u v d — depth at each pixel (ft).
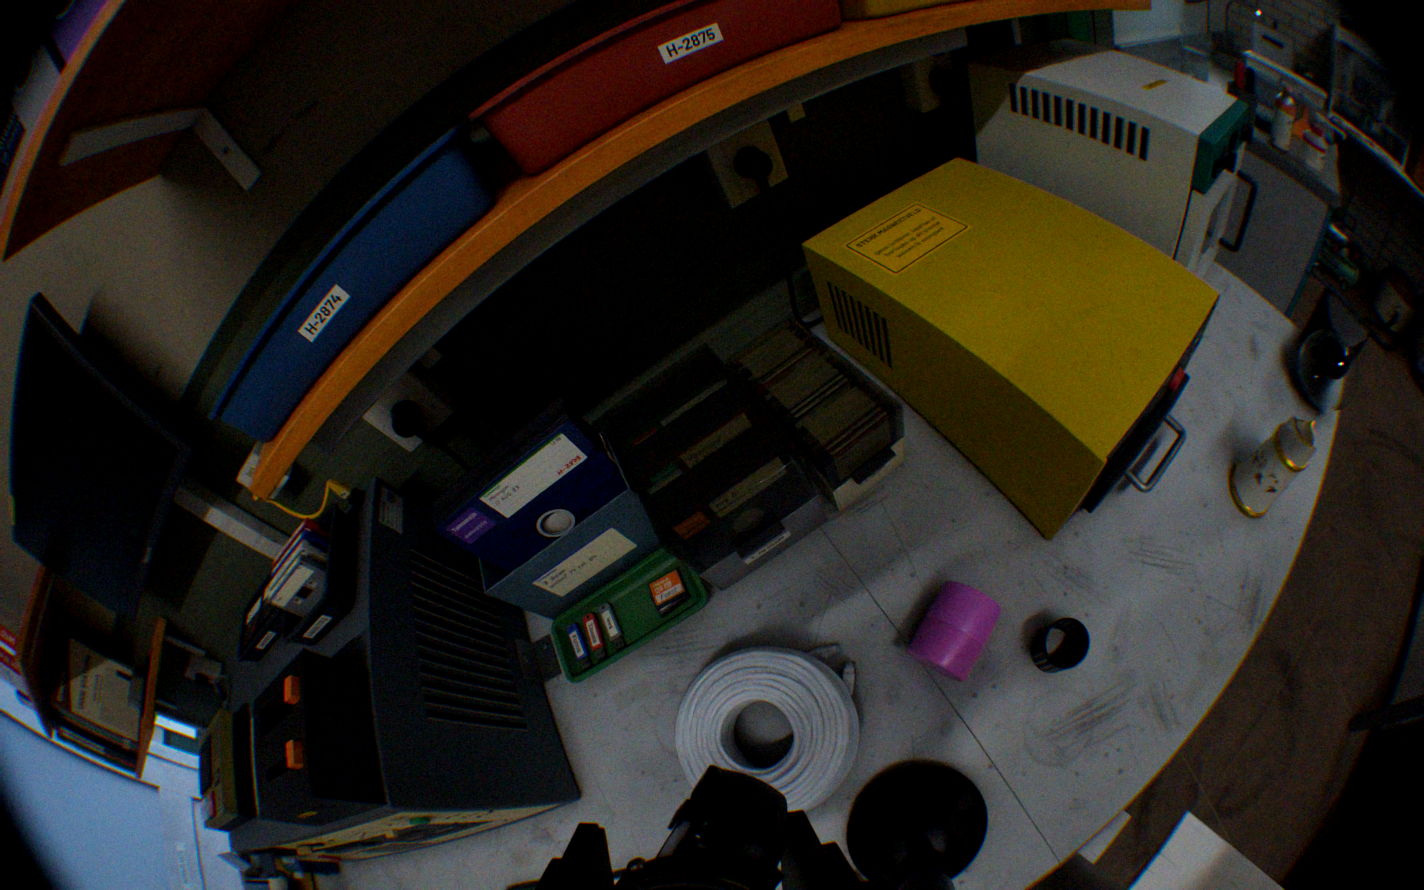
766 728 1.309
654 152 0.750
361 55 0.709
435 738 1.014
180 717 1.710
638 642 1.573
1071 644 1.030
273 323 0.585
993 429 1.214
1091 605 1.059
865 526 1.546
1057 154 1.200
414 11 0.696
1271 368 0.931
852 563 1.497
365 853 1.221
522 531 1.609
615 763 1.412
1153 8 1.198
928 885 0.466
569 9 0.907
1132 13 1.263
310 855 1.060
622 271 1.658
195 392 0.987
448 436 1.763
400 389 1.395
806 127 1.520
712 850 0.275
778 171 1.490
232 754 0.942
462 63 0.895
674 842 0.403
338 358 0.718
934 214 1.442
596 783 1.388
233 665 1.472
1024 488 1.212
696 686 1.301
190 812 1.804
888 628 1.332
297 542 1.108
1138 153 0.851
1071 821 0.740
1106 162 1.011
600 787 1.374
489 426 1.835
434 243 0.687
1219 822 1.065
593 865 0.267
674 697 1.481
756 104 0.750
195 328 0.875
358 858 1.324
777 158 1.450
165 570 1.202
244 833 0.809
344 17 0.586
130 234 0.501
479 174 0.682
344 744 0.739
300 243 0.983
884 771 1.093
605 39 0.549
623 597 1.766
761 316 2.111
